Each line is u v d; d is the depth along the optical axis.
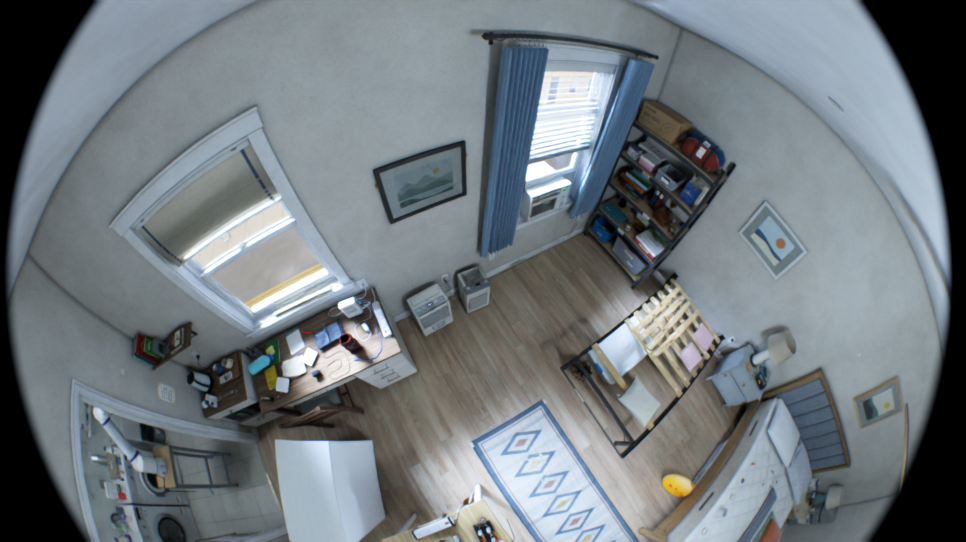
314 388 1.581
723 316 2.184
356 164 1.215
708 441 1.870
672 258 2.660
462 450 2.029
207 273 1.118
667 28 1.183
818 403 0.937
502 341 2.591
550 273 3.025
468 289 2.373
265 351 1.678
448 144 1.419
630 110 1.665
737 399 1.801
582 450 2.003
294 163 1.007
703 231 2.135
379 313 1.886
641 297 2.863
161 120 0.409
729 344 2.168
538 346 2.563
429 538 1.100
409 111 1.137
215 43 0.379
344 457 1.401
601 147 1.922
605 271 3.054
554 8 0.918
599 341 2.222
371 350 1.762
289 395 1.530
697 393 2.191
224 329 1.398
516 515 1.695
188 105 0.471
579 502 1.724
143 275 0.702
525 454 2.006
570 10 0.947
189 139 0.568
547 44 1.086
